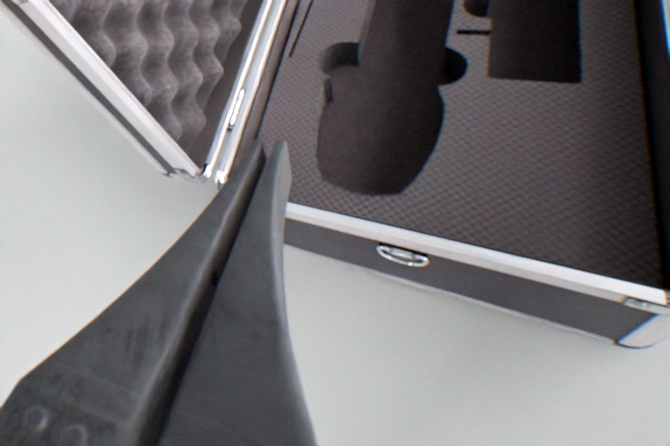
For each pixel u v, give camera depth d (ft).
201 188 1.370
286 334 0.305
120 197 1.478
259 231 0.397
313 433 0.251
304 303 1.081
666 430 0.752
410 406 0.901
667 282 0.717
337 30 1.239
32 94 1.982
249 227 0.405
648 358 0.804
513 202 0.850
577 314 0.785
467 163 0.920
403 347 0.956
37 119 1.873
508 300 0.854
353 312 1.029
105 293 1.312
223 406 0.271
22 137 1.850
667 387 0.777
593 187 0.812
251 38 1.222
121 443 0.269
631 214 0.770
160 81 1.011
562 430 0.800
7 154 1.831
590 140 0.853
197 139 1.115
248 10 1.287
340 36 1.224
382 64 1.234
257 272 0.356
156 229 1.357
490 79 0.993
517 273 0.752
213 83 1.159
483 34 1.074
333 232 0.946
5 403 0.312
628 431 0.768
